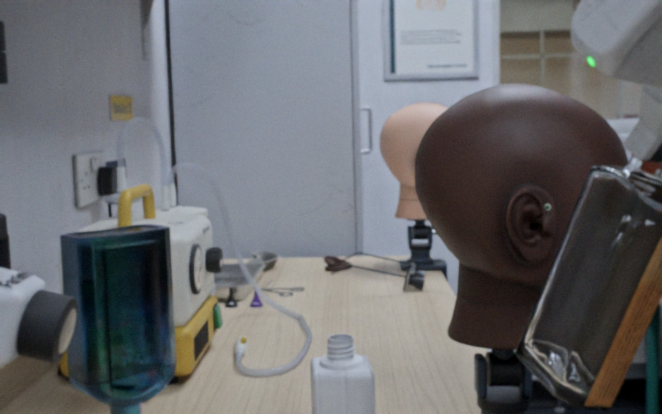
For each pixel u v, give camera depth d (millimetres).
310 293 1488
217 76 1920
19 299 420
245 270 1648
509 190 692
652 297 444
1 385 919
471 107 722
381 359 1072
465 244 718
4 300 416
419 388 955
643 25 352
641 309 445
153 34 1808
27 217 1084
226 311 1365
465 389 947
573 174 691
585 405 460
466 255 726
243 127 1930
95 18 1396
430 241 1692
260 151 1934
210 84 1922
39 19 1142
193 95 1926
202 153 1939
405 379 989
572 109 711
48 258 1155
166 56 1932
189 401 932
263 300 1441
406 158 1621
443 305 1366
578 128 700
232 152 1937
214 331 1132
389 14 2798
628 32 354
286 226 1950
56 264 1185
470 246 714
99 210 1392
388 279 1596
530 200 682
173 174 1977
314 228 1948
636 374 2902
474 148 700
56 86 1202
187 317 985
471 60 2805
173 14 1909
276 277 1647
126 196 994
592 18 373
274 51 1910
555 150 691
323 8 1897
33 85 1115
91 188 1322
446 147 713
